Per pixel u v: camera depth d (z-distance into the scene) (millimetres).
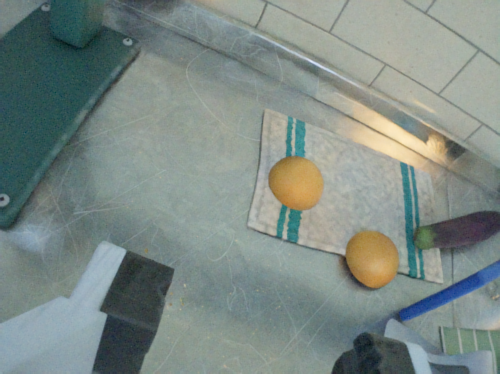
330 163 547
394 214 540
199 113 515
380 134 635
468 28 488
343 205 513
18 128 388
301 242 458
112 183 415
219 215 443
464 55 520
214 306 383
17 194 351
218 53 596
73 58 467
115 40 510
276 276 427
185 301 375
